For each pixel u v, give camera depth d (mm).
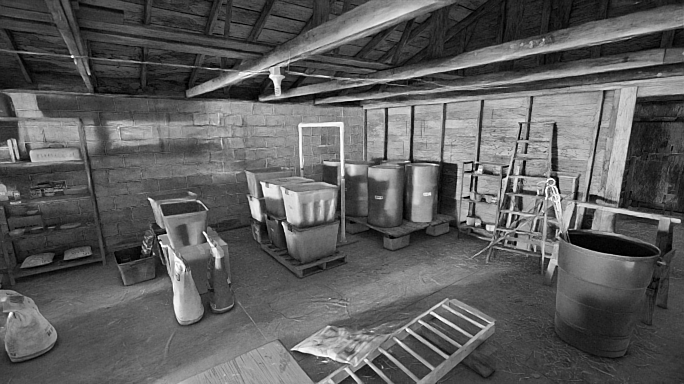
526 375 2332
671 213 6419
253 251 4733
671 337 2739
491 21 4694
